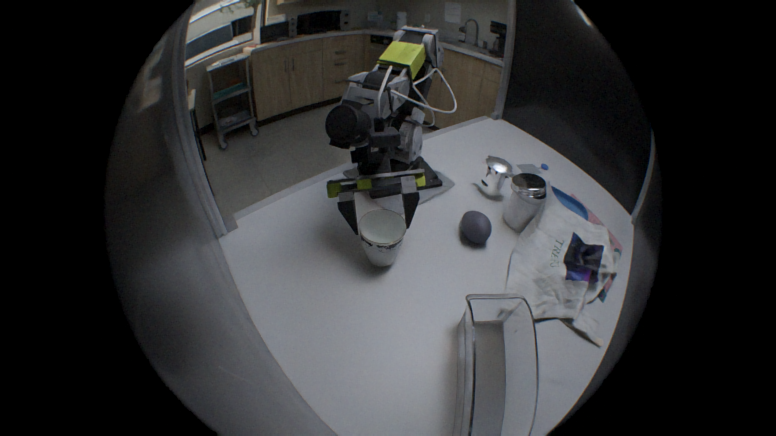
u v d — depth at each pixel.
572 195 0.692
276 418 0.120
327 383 0.323
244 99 2.636
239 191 1.750
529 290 0.444
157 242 0.106
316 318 0.408
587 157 0.783
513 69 0.893
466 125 0.977
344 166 0.727
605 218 0.620
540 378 0.305
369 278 0.474
